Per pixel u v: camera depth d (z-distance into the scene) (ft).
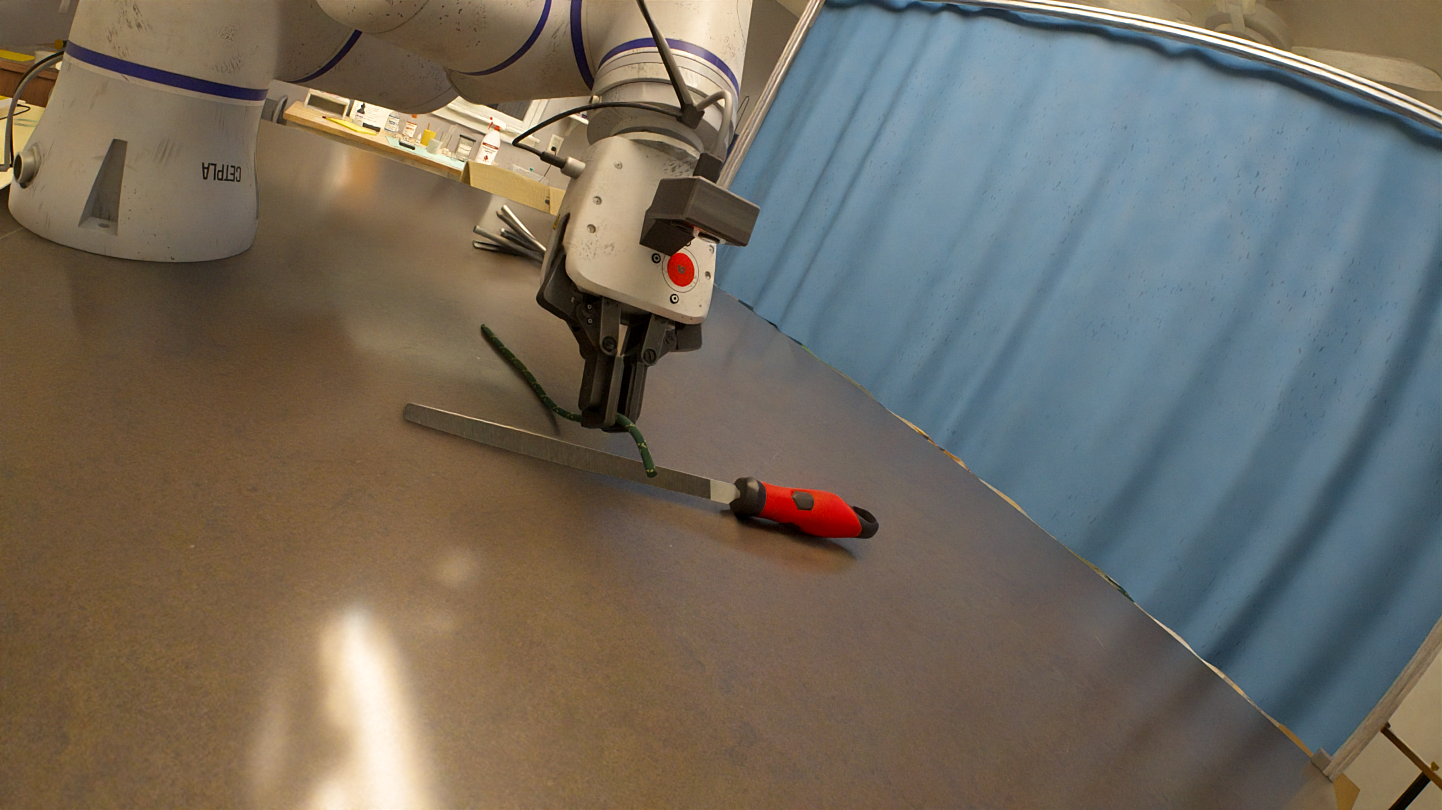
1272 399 1.867
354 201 2.115
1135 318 2.387
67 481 0.502
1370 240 1.576
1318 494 1.666
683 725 0.695
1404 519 1.394
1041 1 2.697
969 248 3.038
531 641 0.708
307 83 1.345
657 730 0.670
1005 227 2.906
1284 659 1.665
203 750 0.383
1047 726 1.030
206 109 0.985
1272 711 1.650
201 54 0.907
